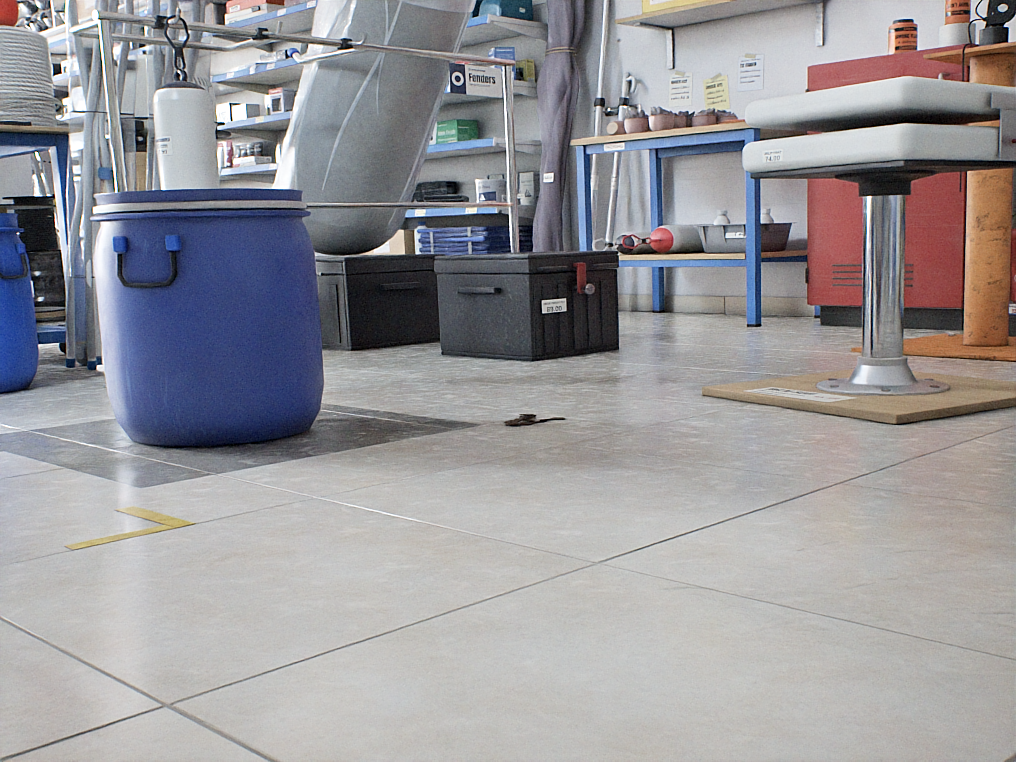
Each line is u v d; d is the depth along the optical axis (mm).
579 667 838
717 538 1179
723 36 4175
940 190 3318
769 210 3924
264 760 703
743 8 3984
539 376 2582
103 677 847
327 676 836
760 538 1174
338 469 1595
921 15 3659
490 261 2930
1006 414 1885
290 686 819
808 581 1027
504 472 1541
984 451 1586
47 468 1665
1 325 2513
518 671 834
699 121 3961
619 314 4480
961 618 919
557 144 4542
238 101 6314
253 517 1329
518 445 1737
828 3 3873
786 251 3907
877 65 3393
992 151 1910
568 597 1001
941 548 1118
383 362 2976
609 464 1574
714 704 766
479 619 950
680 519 1261
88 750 724
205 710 781
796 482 1427
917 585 1006
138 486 1521
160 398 1763
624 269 4663
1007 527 1188
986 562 1068
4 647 917
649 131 4078
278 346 1798
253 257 1754
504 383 2478
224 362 1755
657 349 3099
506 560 1122
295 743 725
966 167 1938
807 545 1143
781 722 735
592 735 724
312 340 1872
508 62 3316
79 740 739
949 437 1699
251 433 1806
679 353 2980
